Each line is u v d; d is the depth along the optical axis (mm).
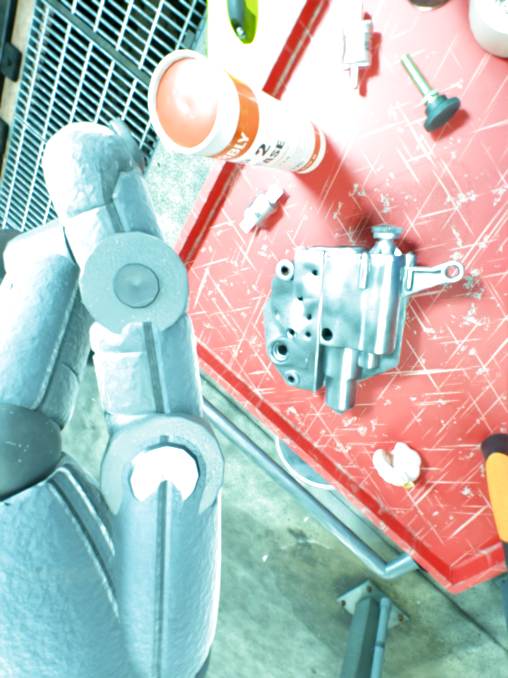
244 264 512
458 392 460
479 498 496
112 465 68
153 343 69
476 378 446
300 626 1877
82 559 62
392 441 517
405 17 360
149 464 68
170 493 70
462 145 376
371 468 544
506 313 411
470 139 372
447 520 525
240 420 1576
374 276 389
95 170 64
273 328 471
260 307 525
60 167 63
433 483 514
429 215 408
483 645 1487
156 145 1303
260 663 2120
